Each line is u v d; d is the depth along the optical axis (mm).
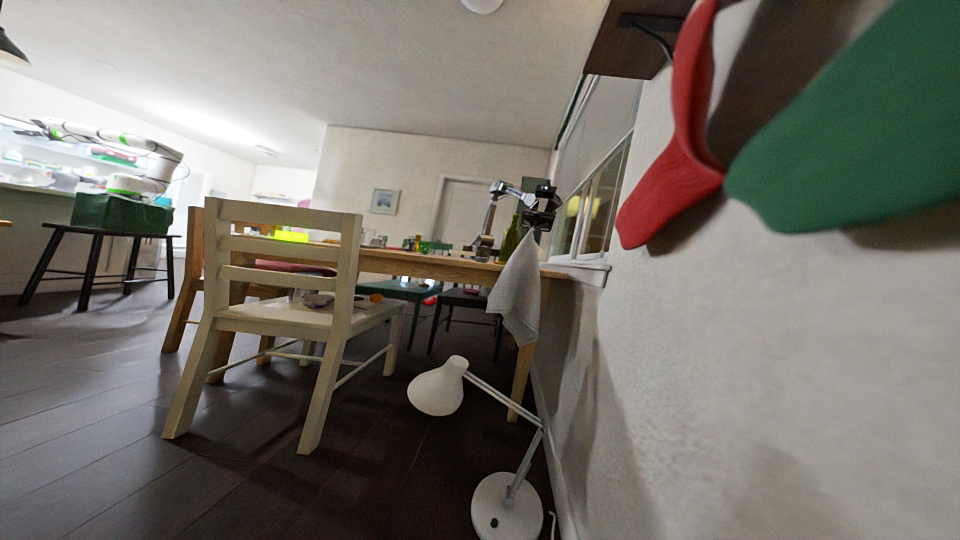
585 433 516
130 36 1879
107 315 1334
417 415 822
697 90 228
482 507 531
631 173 557
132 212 1517
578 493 492
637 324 410
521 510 533
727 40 338
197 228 1034
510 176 2902
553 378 838
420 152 2921
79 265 1686
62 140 1672
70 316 1267
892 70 137
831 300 176
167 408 724
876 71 144
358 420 767
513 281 716
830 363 170
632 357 405
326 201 2938
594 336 573
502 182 1175
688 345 295
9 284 1454
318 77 2099
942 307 132
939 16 125
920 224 144
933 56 123
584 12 1313
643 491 319
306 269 1203
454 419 824
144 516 455
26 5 1702
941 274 134
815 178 161
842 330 168
